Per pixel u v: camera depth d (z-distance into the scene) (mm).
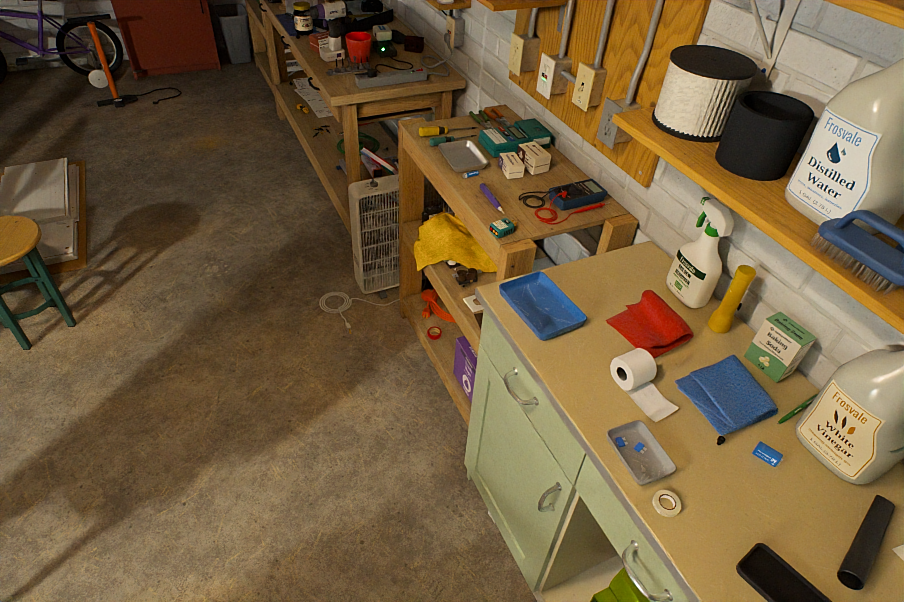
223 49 4746
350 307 2638
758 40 1188
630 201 1668
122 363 2335
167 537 1837
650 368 1199
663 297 1445
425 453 2106
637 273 1509
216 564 1784
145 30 4072
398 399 2276
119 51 4196
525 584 1789
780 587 937
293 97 3628
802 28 1106
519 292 1425
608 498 1146
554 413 1268
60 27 4207
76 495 1922
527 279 1444
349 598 1733
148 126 3763
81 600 1690
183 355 2382
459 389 2163
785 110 1084
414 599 1740
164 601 1700
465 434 2175
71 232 2835
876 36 991
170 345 2417
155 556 1792
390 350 2461
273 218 3103
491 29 2140
